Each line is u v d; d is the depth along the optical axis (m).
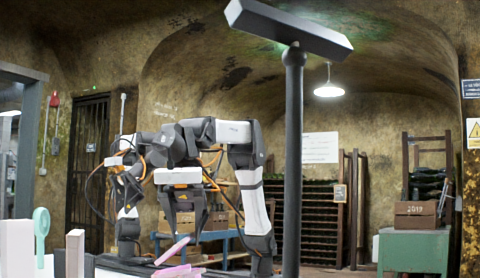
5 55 4.027
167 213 0.858
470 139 2.718
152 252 4.372
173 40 3.996
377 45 4.038
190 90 4.951
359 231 5.994
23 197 4.316
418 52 3.767
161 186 4.560
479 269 2.561
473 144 2.703
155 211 4.452
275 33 0.445
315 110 6.554
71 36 4.335
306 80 5.604
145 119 4.387
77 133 4.904
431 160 5.608
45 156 4.479
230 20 0.422
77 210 4.851
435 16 2.798
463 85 2.784
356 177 5.501
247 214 1.203
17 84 5.844
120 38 4.111
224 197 1.152
